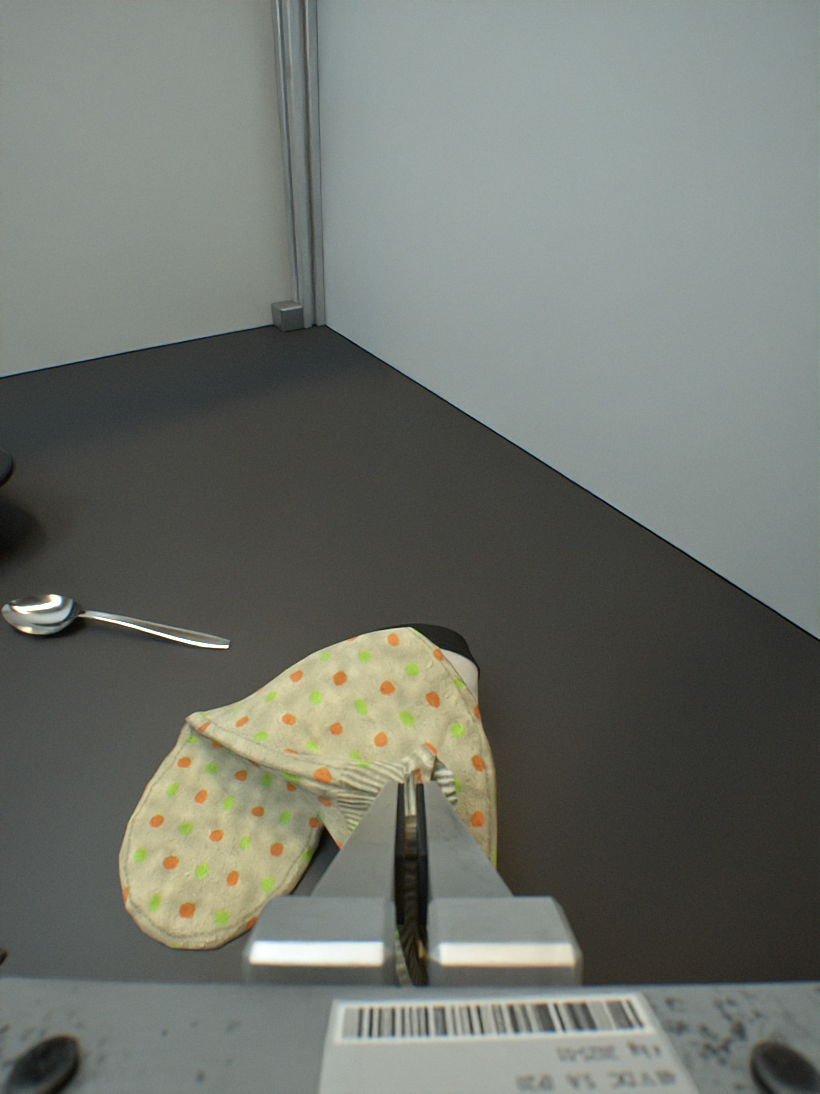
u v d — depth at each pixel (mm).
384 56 374
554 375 376
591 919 188
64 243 415
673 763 237
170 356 503
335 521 342
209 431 409
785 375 261
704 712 259
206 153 441
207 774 209
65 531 312
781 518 292
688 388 303
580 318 340
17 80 341
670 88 248
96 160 396
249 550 315
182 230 466
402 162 404
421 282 445
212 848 189
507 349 400
